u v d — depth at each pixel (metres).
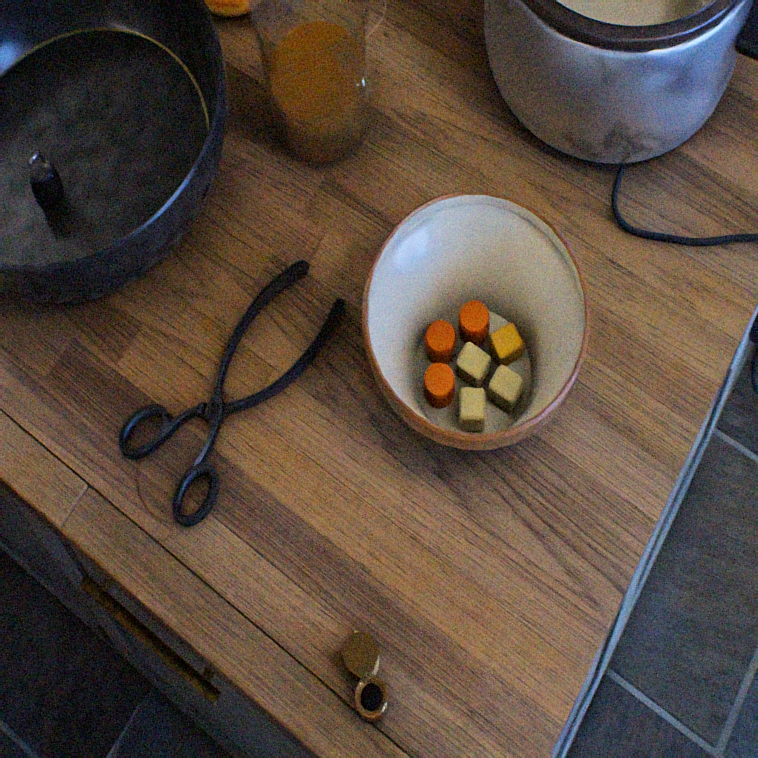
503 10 1.064
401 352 1.030
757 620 1.877
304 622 0.973
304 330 1.083
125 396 1.067
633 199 1.119
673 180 1.125
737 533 1.936
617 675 1.859
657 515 0.992
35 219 1.143
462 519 1.001
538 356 1.035
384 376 0.963
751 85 1.164
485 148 1.153
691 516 1.952
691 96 1.057
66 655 1.921
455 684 0.946
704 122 1.124
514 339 1.034
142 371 1.076
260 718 1.309
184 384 1.069
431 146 1.157
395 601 0.976
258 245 1.123
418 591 0.978
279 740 1.330
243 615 0.981
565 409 1.036
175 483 1.030
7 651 1.930
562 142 1.109
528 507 1.002
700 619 1.883
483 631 0.962
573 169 1.137
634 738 1.816
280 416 1.050
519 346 1.032
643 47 0.993
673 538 1.939
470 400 1.013
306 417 1.048
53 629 1.940
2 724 1.885
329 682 0.952
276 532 1.006
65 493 1.033
